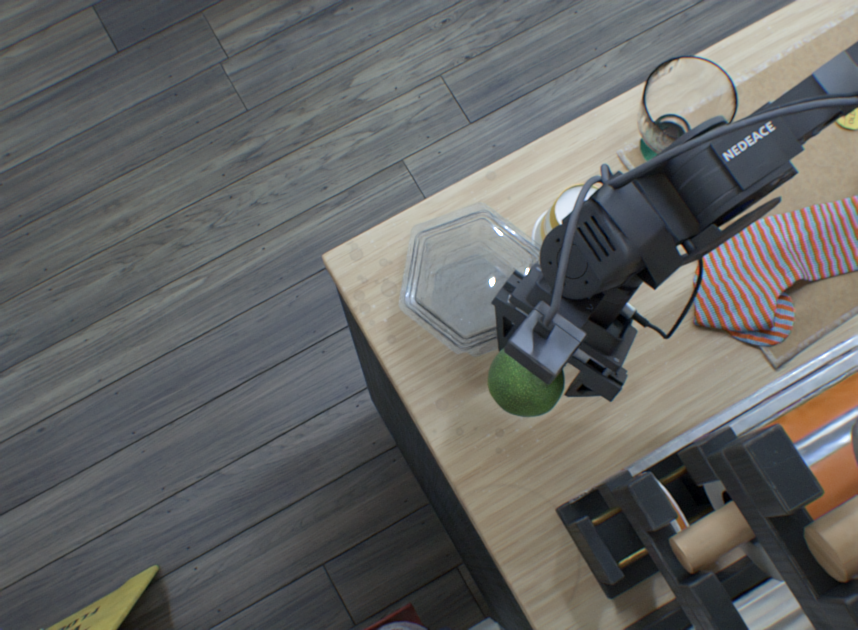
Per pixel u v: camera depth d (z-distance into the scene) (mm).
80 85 2086
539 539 973
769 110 606
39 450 1916
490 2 2124
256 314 1973
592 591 961
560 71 2087
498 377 829
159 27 2114
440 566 1863
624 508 634
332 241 2006
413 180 2035
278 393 1938
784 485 378
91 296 1984
